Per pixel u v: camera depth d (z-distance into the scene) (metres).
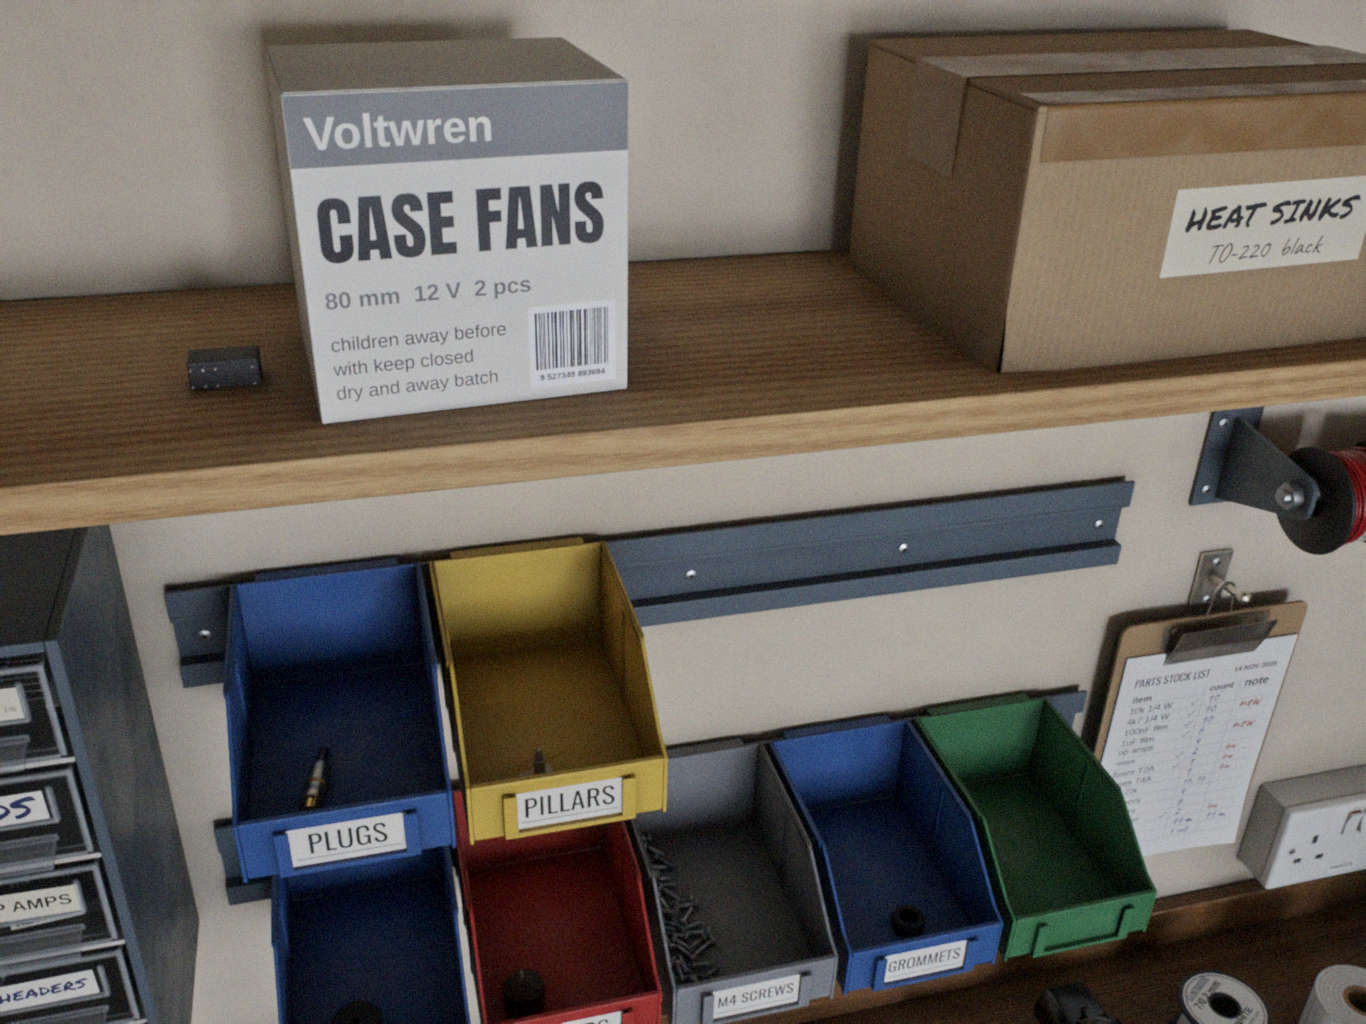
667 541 0.788
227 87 0.608
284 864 0.621
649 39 0.649
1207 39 0.678
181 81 0.601
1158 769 1.000
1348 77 0.587
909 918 0.844
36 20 0.574
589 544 0.769
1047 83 0.556
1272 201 0.569
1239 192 0.561
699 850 0.894
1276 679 0.985
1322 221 0.582
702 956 0.814
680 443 0.526
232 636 0.678
